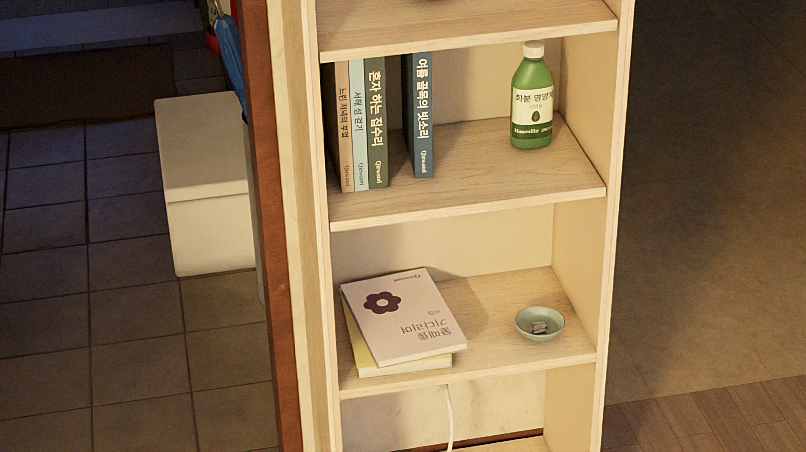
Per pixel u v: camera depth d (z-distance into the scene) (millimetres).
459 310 2214
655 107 3731
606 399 2723
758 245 3164
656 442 2615
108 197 3409
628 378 2776
